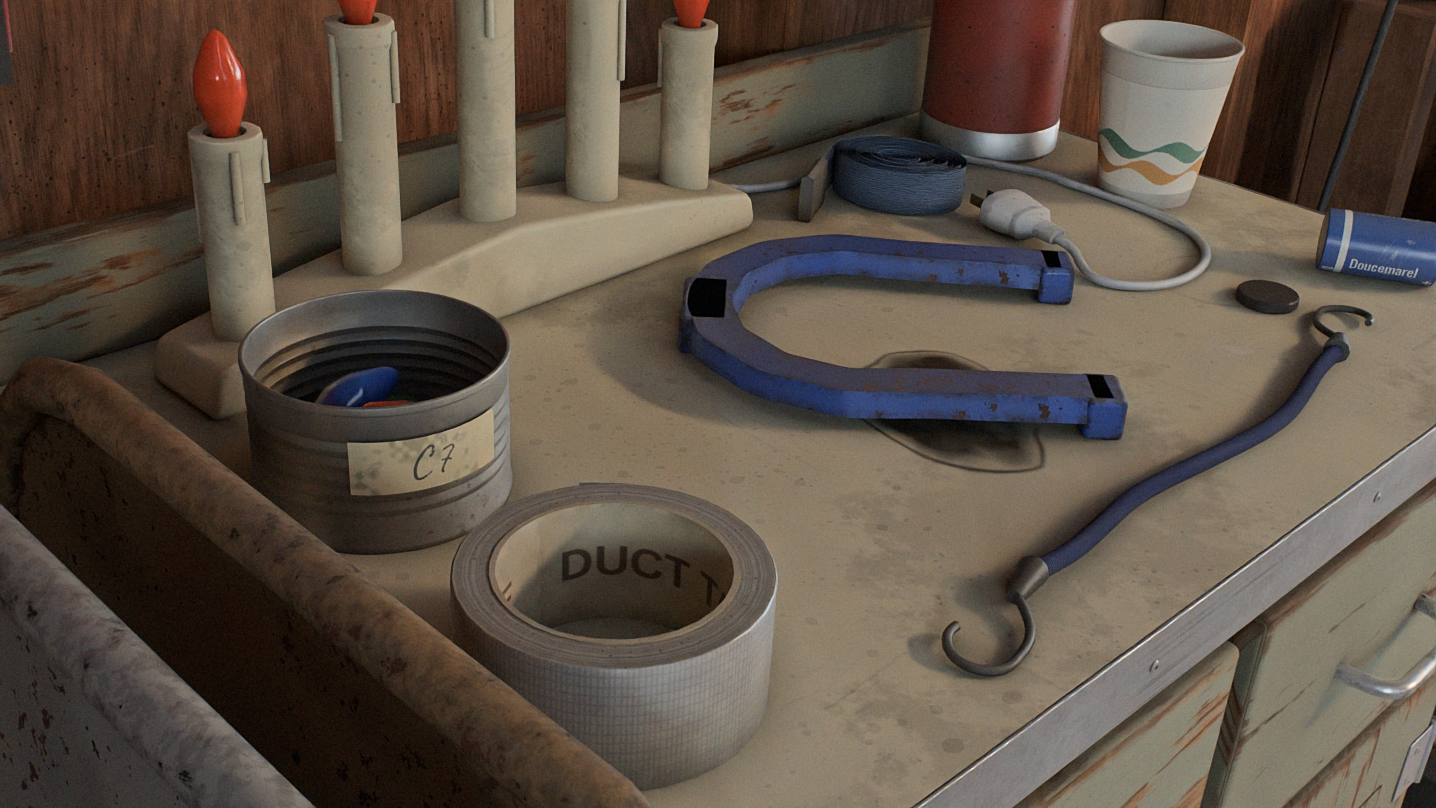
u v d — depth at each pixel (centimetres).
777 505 63.3
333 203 77.1
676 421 68.9
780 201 92.4
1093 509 64.1
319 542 49.0
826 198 93.2
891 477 65.6
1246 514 64.4
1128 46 95.8
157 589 56.4
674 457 66.2
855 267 81.7
